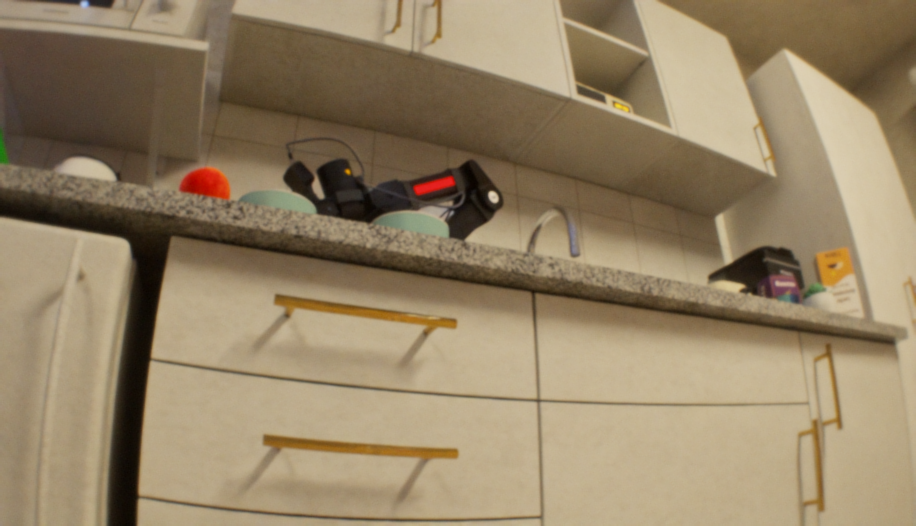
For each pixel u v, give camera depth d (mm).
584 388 732
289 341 612
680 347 824
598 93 1547
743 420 824
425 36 1243
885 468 958
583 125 1447
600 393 738
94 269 519
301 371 604
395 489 592
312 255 664
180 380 548
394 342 658
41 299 483
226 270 613
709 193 1736
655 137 1481
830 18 2230
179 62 952
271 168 1324
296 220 624
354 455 591
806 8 2206
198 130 1145
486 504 623
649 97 1581
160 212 565
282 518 535
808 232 1548
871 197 1551
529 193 1595
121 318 549
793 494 813
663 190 1728
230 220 594
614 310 800
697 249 1794
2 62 858
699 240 1816
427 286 702
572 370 735
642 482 711
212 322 585
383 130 1474
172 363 560
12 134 1079
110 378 512
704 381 819
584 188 1687
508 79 1296
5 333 454
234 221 596
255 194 753
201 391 553
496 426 665
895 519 922
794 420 876
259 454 553
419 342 670
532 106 1383
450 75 1283
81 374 476
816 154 1537
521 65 1326
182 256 598
